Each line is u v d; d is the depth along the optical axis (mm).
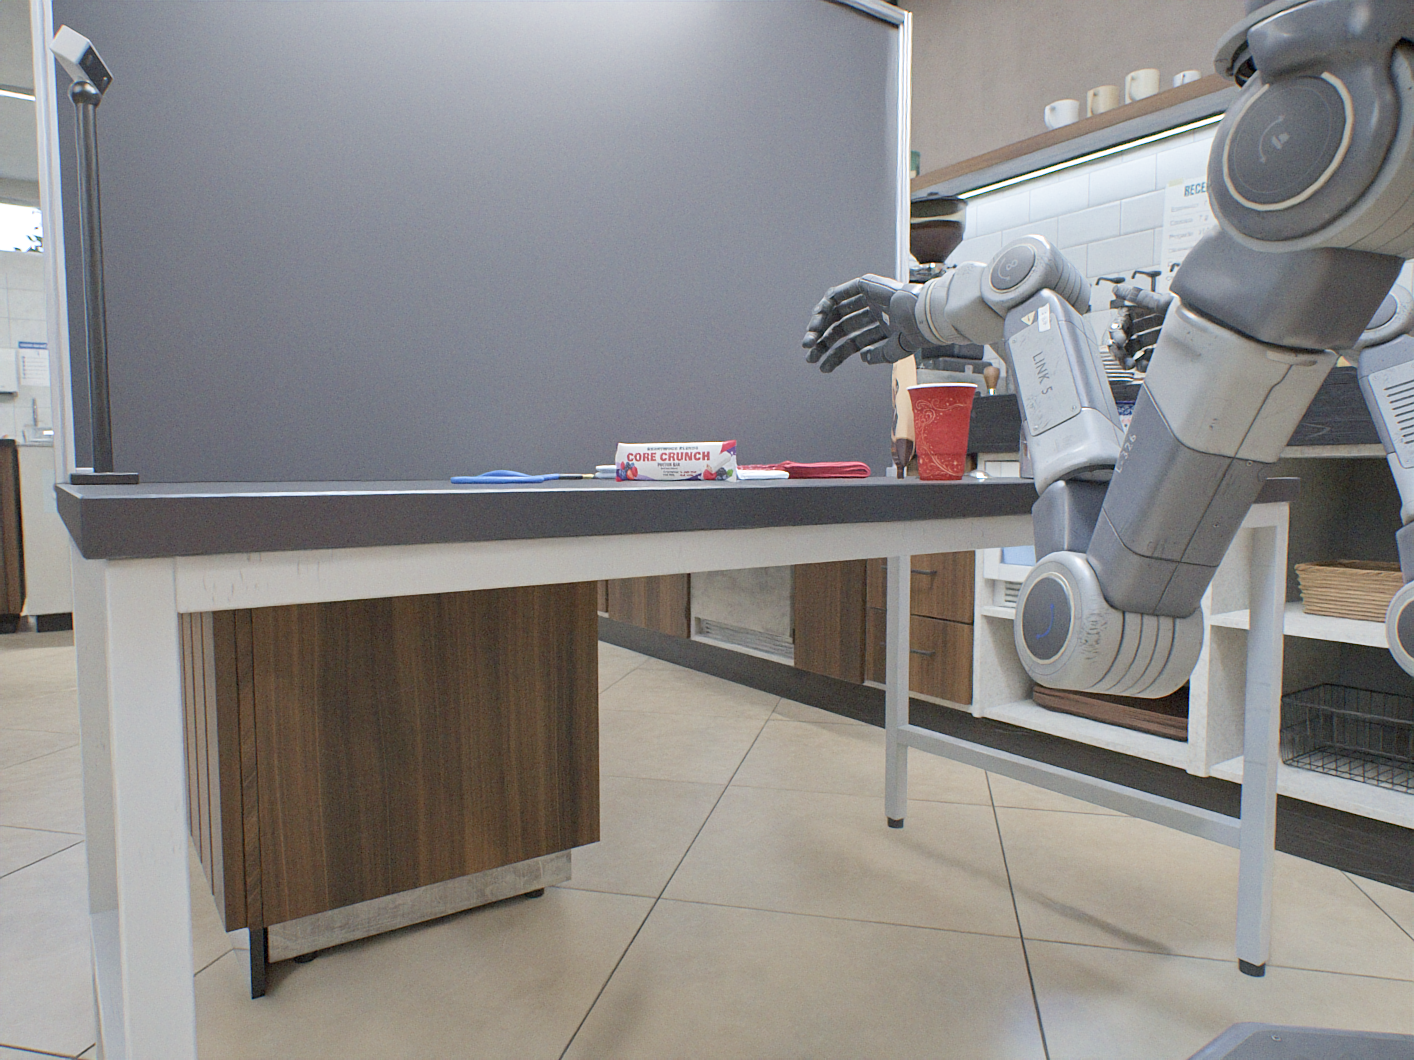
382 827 1399
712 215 1620
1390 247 469
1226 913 1555
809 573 2851
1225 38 480
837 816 1998
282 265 1228
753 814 2011
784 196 1710
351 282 1279
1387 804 1674
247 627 1278
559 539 659
